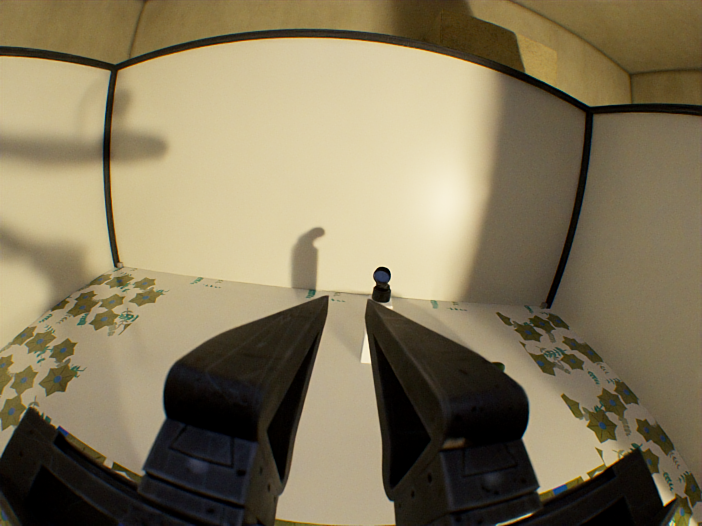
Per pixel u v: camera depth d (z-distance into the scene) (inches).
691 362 8.50
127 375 14.29
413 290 31.30
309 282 30.90
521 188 26.65
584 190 25.54
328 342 22.39
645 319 15.42
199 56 20.96
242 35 19.99
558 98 22.17
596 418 13.40
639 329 16.02
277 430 2.65
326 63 22.19
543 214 27.69
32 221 14.06
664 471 5.62
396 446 2.63
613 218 20.82
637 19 14.47
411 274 30.55
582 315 25.18
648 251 15.72
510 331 25.96
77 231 21.54
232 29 40.26
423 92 23.26
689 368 8.56
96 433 9.14
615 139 18.85
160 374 15.46
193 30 39.34
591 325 23.36
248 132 24.71
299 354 2.61
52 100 12.19
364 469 11.85
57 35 14.95
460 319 27.84
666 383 10.86
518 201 27.23
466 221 28.23
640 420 11.45
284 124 24.54
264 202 27.50
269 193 27.16
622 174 18.74
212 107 23.45
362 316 26.87
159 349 17.77
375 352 3.70
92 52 27.27
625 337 17.78
